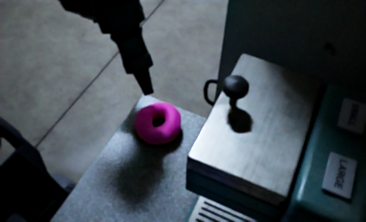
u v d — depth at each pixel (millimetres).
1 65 2139
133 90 2050
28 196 928
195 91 2060
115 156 736
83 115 1927
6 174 883
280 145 409
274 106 445
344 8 515
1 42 2264
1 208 1258
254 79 473
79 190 687
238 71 481
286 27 579
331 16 532
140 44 647
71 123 1892
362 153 406
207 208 631
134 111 810
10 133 874
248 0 573
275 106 445
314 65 610
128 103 1989
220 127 422
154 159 734
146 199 680
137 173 713
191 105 1995
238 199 416
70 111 1941
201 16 2496
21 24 2380
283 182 380
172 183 702
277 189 375
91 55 2218
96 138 1838
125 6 617
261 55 645
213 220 617
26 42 2272
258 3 569
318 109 451
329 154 404
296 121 431
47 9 2489
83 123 1894
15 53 2207
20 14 2445
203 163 392
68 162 1746
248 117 433
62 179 1504
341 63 584
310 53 596
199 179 422
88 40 2303
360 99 457
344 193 369
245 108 441
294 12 554
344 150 408
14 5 2505
